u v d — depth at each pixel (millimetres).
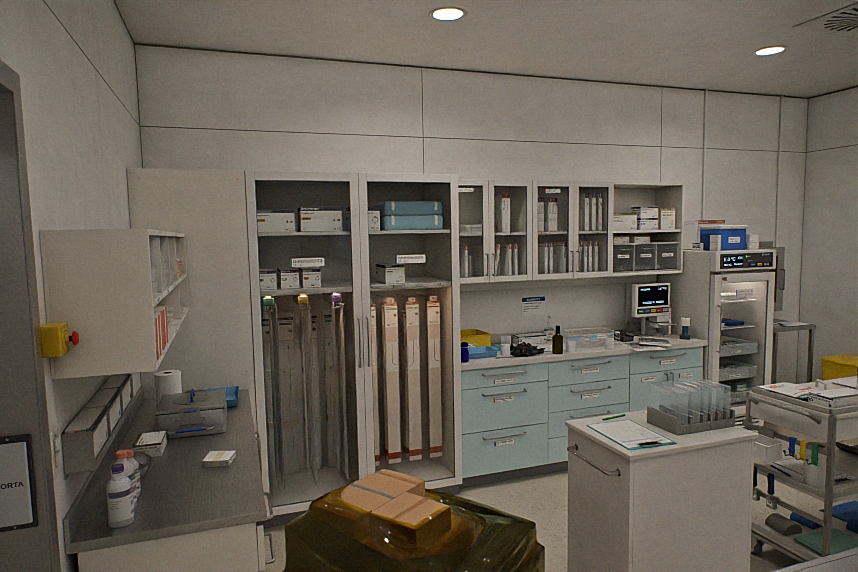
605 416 2735
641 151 4949
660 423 2551
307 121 4019
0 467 1469
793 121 5485
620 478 2329
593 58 4141
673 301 4894
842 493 2738
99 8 2588
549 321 4683
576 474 2631
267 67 3904
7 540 1505
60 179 1824
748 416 3095
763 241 5487
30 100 1574
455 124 4377
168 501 1930
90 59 2349
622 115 4857
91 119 2310
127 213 3049
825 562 1348
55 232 1599
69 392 1801
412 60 4107
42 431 1511
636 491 2289
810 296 5598
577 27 3509
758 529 3079
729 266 4493
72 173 1974
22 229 1458
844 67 4497
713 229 4969
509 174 4560
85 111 2213
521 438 4103
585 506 2575
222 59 3808
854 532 3045
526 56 4064
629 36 3688
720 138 5216
